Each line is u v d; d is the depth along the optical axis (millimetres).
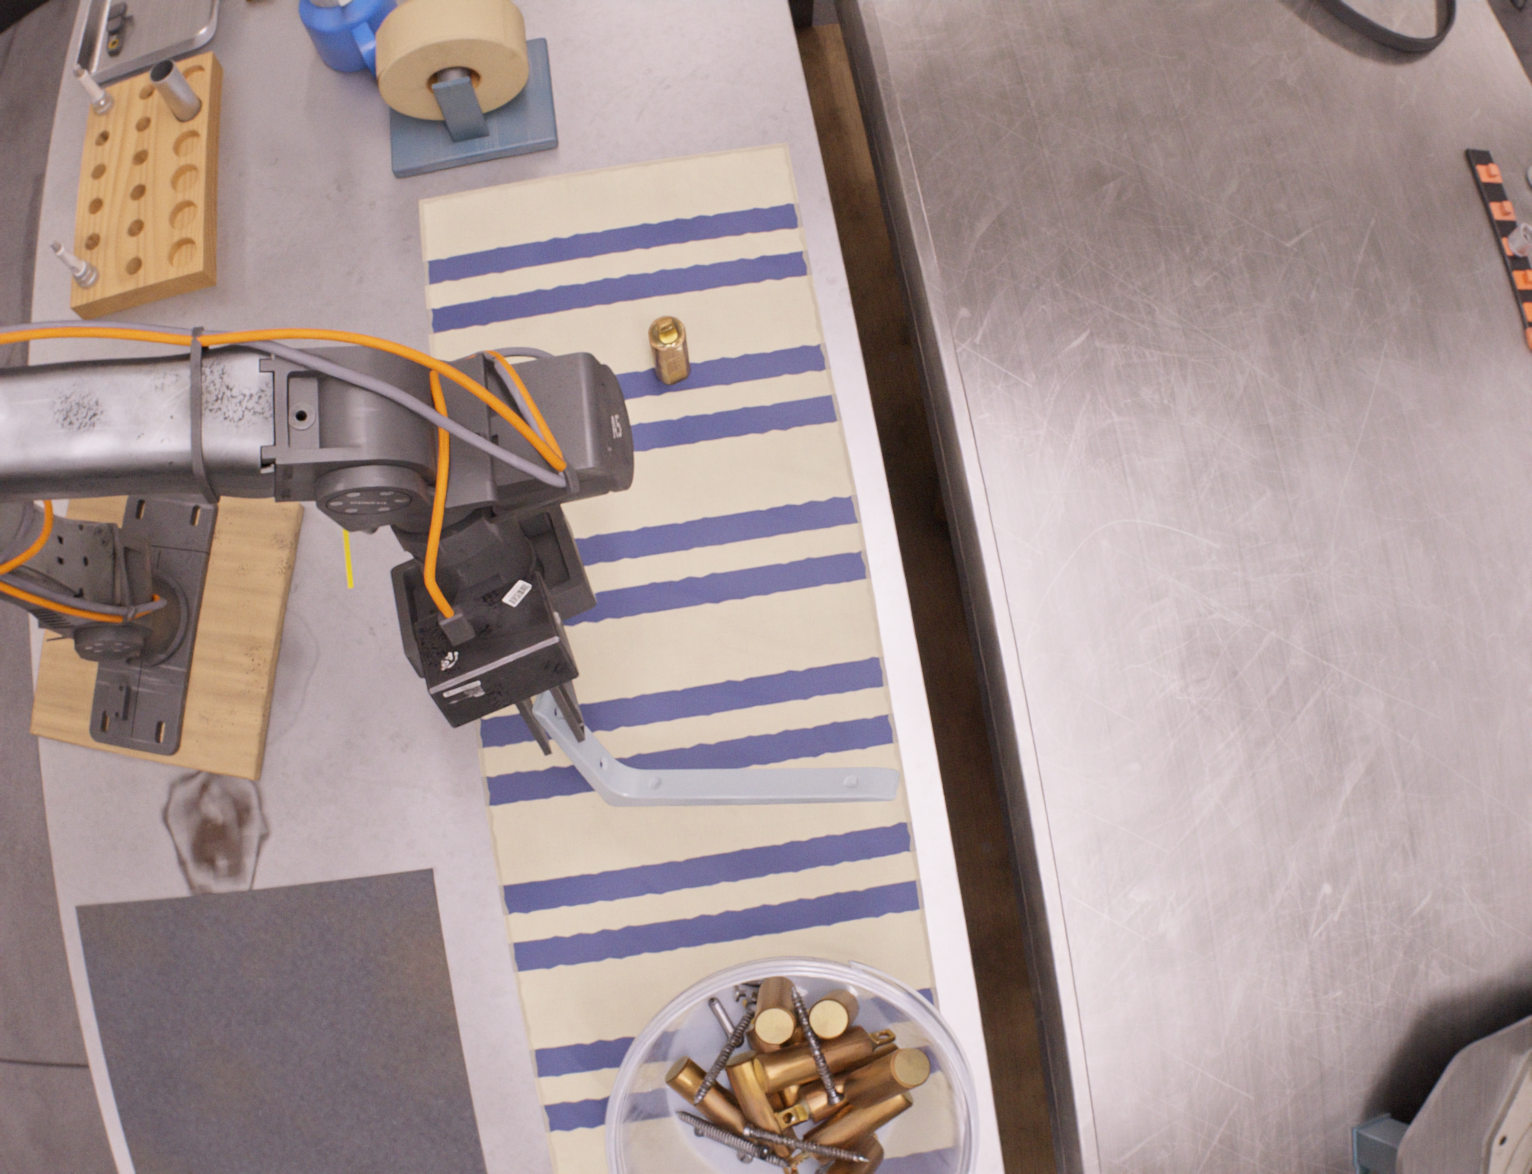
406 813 876
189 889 864
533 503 609
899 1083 709
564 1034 849
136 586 760
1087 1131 772
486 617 608
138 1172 820
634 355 932
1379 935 850
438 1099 837
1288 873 859
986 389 919
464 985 855
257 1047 842
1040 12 977
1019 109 960
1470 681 883
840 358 933
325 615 899
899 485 1526
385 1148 830
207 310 941
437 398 561
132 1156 822
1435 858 860
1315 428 916
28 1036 1644
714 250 946
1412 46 970
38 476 475
